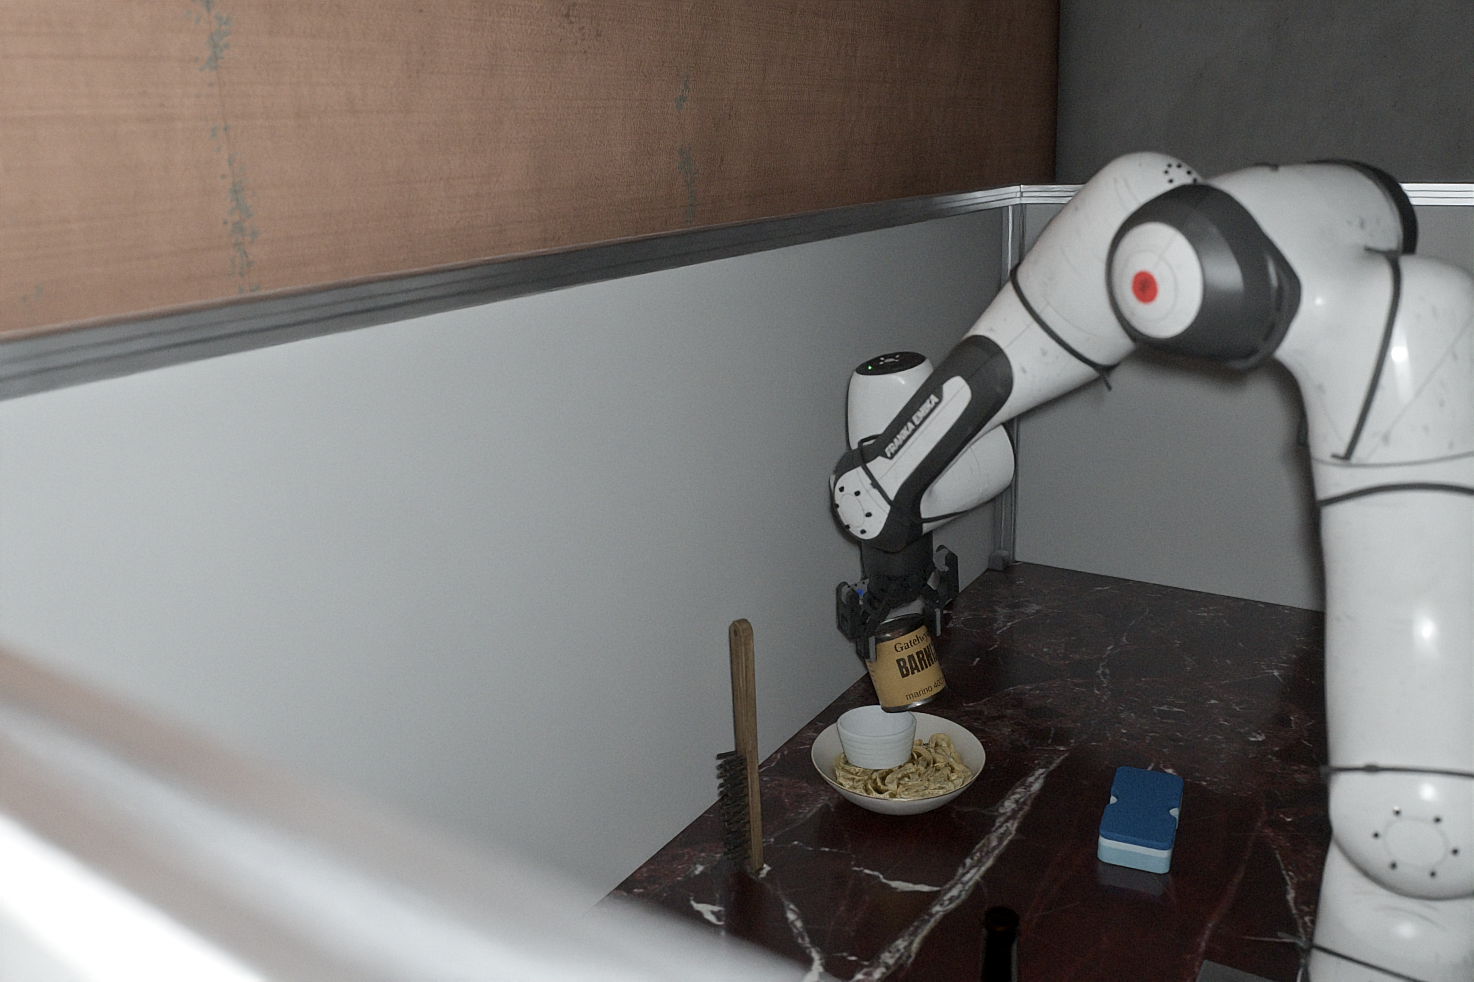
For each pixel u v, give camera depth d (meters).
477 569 0.921
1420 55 1.864
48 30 0.656
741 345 1.204
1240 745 1.347
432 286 0.805
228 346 0.677
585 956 0.112
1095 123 2.187
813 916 1.086
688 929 1.075
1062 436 1.859
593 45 1.063
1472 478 0.605
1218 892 1.088
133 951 0.115
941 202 1.512
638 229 1.157
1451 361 0.597
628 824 1.146
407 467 0.845
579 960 0.112
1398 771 0.598
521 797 1.003
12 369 0.581
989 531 1.922
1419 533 0.617
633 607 1.105
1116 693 1.489
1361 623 0.647
